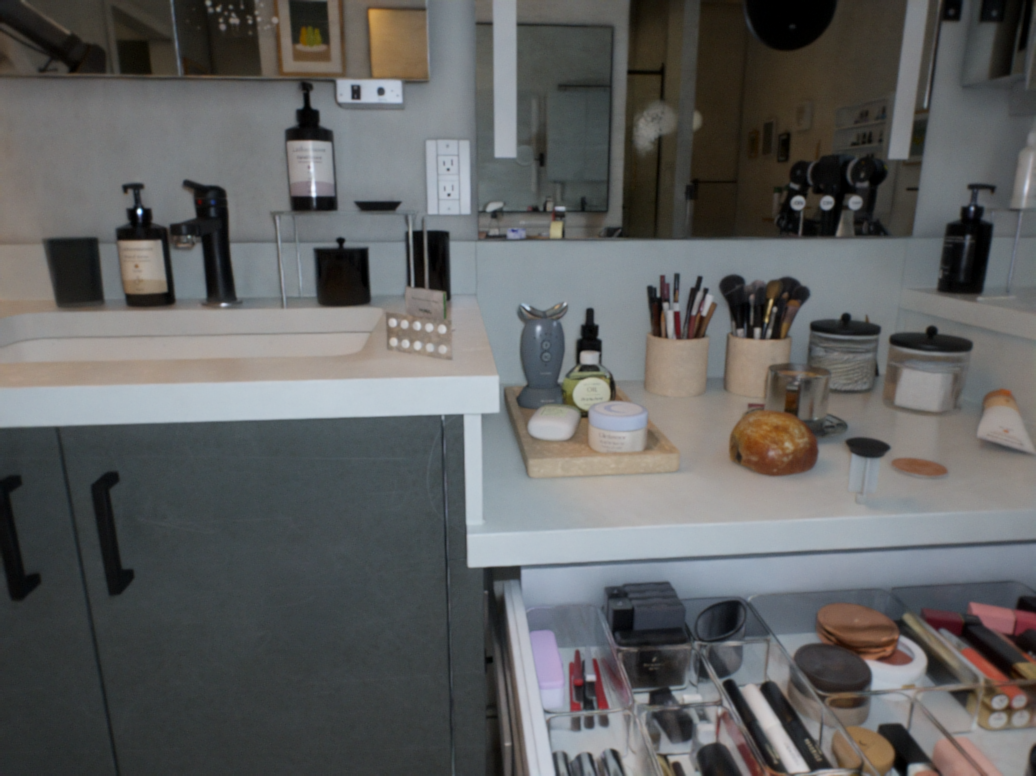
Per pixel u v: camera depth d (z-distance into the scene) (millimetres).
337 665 709
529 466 794
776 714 598
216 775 728
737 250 1195
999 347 1042
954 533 717
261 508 660
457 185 1129
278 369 653
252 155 1095
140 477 641
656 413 1041
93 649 680
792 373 985
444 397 629
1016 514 718
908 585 731
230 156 1092
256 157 1096
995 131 1198
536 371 1027
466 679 728
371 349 740
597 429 845
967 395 1109
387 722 731
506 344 1197
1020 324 982
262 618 688
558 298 1186
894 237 1228
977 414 1034
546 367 1026
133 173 1085
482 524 686
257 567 674
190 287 1124
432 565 691
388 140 1109
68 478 635
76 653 678
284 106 1082
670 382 1122
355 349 1043
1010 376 1023
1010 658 627
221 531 661
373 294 1152
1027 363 992
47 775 709
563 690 617
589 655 682
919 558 724
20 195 1078
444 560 691
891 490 765
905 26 1111
